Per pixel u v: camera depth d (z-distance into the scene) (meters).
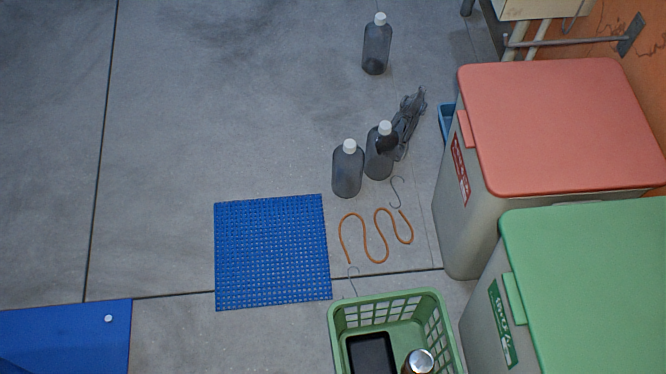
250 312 1.414
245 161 1.642
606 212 0.997
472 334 1.275
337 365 1.189
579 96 1.132
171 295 1.434
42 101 1.726
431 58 1.877
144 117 1.710
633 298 0.917
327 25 1.938
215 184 1.599
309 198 1.573
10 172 1.594
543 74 1.159
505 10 1.294
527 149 1.061
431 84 1.819
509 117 1.098
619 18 1.222
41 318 1.373
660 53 1.101
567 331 0.885
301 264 1.480
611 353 0.869
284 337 1.385
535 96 1.128
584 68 1.172
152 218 1.537
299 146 1.676
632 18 1.178
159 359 1.347
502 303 1.037
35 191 1.566
